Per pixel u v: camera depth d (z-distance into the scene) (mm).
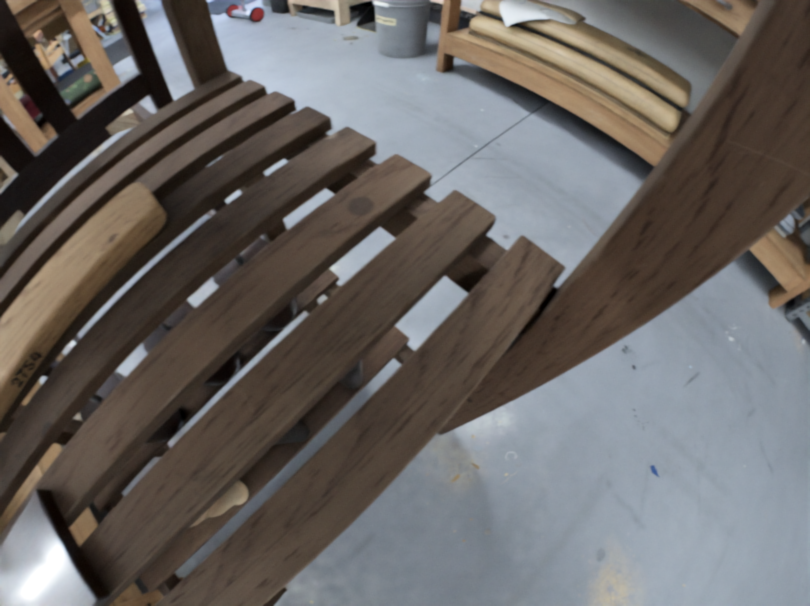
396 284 165
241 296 160
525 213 974
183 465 122
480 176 1036
